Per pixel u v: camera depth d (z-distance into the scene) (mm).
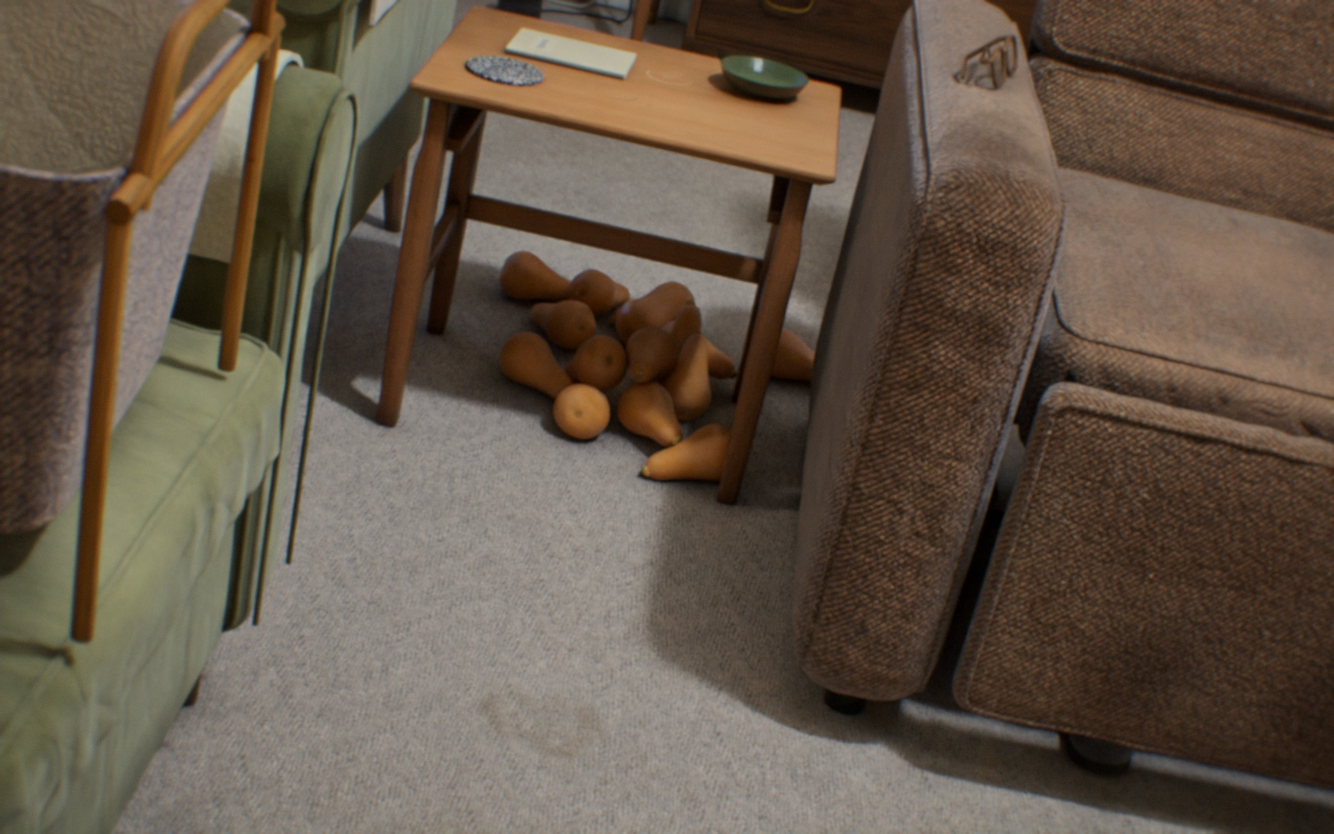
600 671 1988
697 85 2361
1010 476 2592
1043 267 1739
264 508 1633
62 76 1322
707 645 2072
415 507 2206
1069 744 2015
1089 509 1797
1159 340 1844
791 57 3880
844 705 2001
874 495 1840
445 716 1864
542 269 2761
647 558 2210
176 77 1016
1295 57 2288
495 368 2569
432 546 2138
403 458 2302
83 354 1073
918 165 1805
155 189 1035
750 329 2574
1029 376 1871
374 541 2122
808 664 1935
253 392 1450
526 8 4026
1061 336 1837
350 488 2214
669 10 4312
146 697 1411
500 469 2326
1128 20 2295
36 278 1021
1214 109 2333
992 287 1739
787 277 2226
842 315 2165
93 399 1028
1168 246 2077
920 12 2299
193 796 1678
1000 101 1941
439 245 2420
